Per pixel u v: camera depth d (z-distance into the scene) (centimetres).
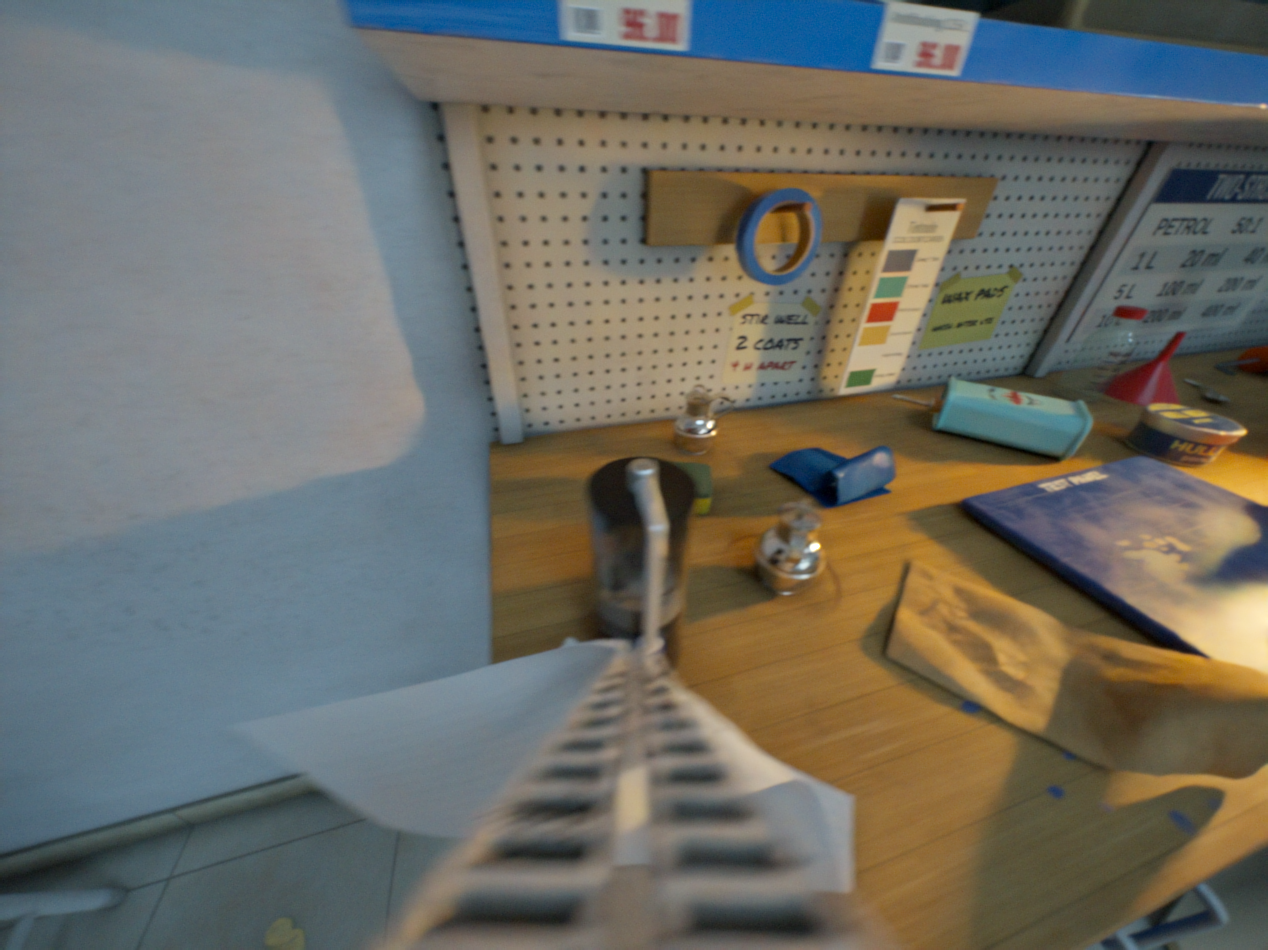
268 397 53.6
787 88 32.8
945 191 60.6
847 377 68.4
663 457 60.5
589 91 34.9
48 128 37.3
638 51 23.7
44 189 39.2
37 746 73.3
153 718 76.9
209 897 86.3
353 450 60.2
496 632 36.8
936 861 24.6
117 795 85.2
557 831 6.0
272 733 17.0
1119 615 39.0
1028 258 73.6
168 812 91.4
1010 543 46.7
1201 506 49.4
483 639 89.7
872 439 65.5
